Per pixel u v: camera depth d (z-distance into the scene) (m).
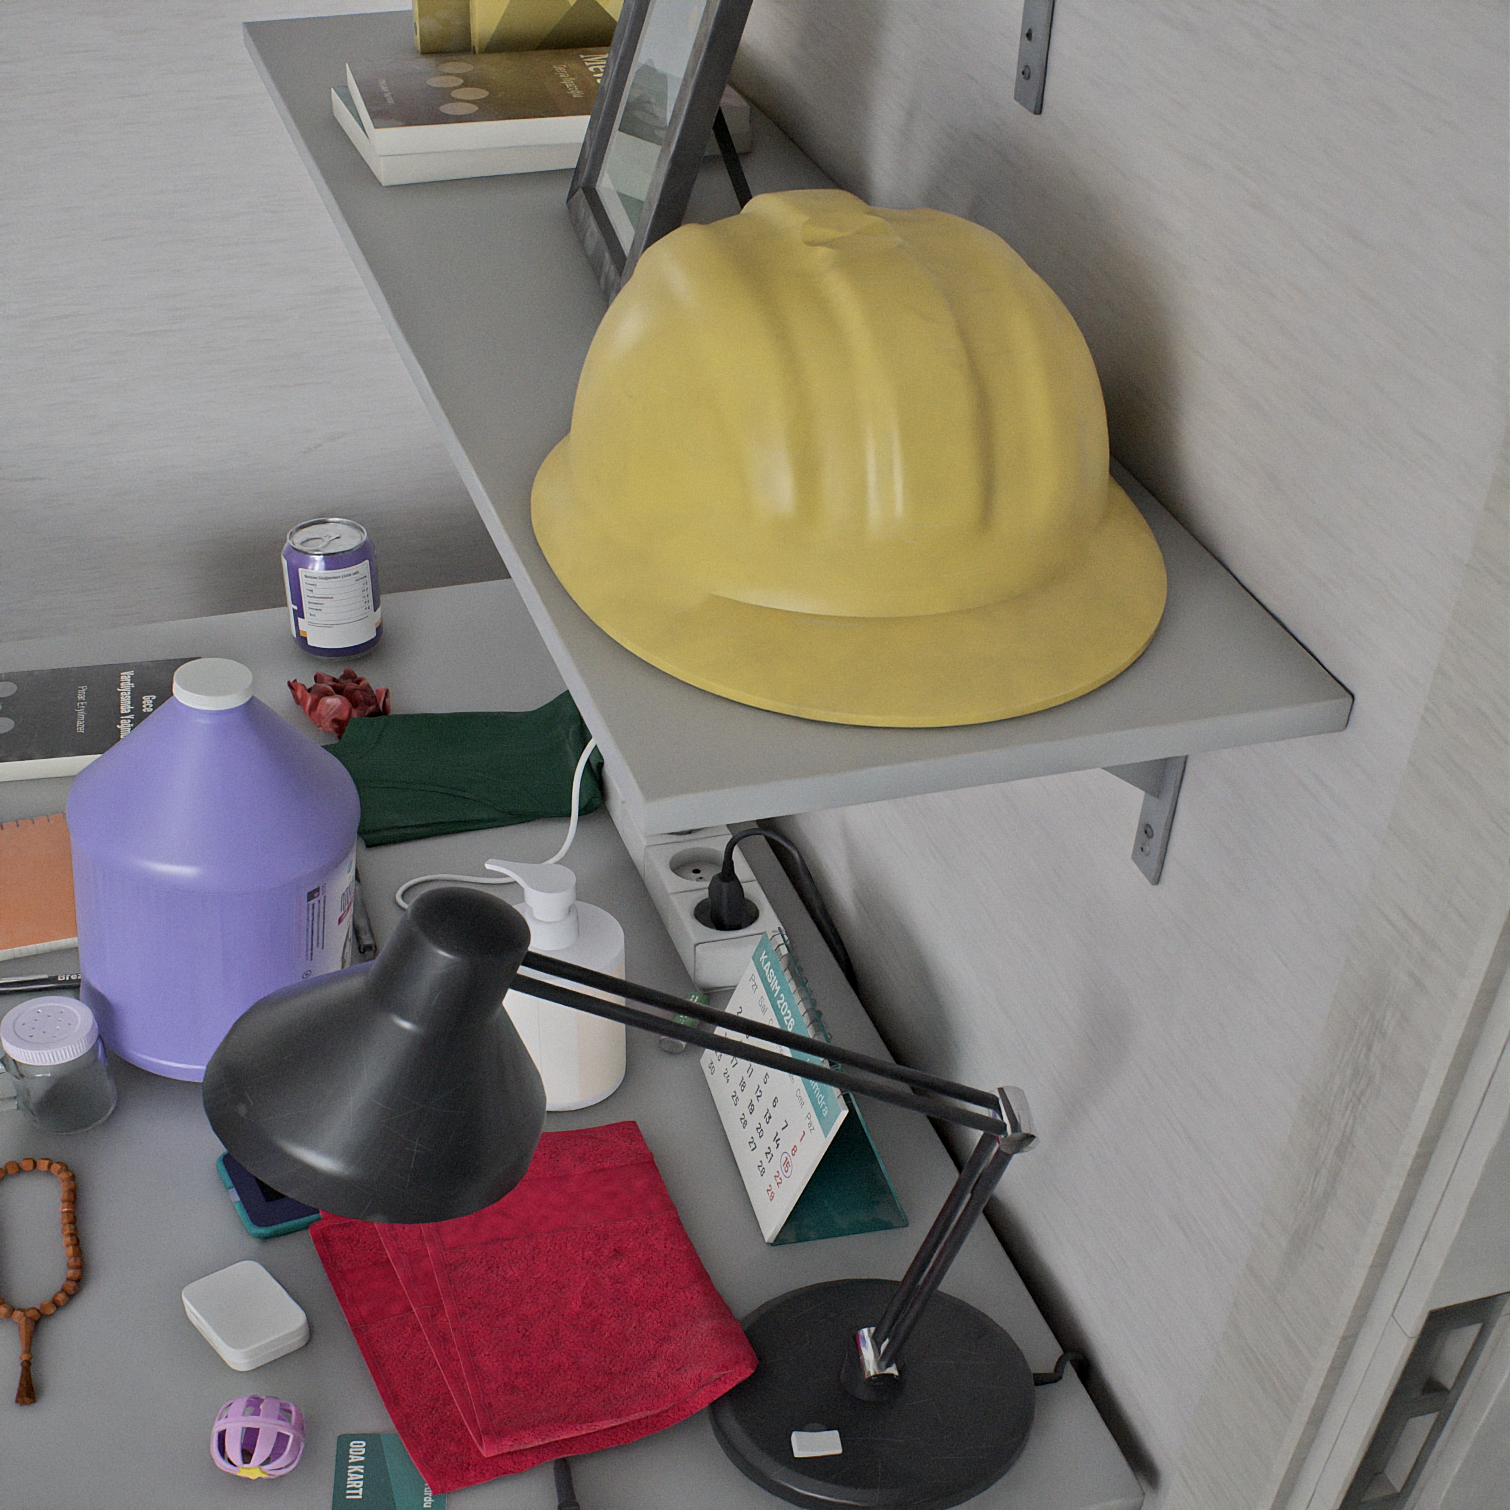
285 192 1.892
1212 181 0.839
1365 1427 0.926
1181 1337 1.094
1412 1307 0.869
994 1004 1.252
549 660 1.750
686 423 0.805
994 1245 1.275
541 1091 0.967
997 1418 1.148
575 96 1.218
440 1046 0.903
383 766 1.617
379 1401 1.173
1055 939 1.148
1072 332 0.839
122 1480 1.125
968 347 0.794
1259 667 0.835
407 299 1.079
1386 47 0.713
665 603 0.830
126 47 1.766
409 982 0.890
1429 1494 0.980
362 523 2.145
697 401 0.802
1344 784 0.842
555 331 1.053
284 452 2.068
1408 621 0.778
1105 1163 1.144
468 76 1.242
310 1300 1.228
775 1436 1.136
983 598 0.825
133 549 2.093
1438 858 0.767
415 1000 0.893
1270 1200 0.943
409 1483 1.130
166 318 1.941
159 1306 1.220
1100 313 0.952
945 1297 1.216
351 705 1.650
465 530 2.184
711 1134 1.341
